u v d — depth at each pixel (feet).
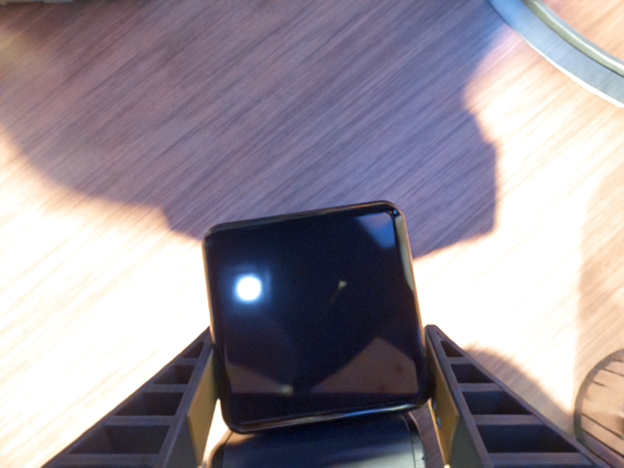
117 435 0.364
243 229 0.446
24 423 0.654
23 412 0.656
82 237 0.680
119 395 0.656
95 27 0.713
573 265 0.663
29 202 0.687
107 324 0.666
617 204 0.671
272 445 0.435
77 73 0.706
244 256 0.442
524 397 0.646
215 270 0.441
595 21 0.703
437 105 0.691
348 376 0.429
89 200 0.685
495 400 0.398
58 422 0.653
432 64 0.697
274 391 0.429
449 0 0.707
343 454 0.424
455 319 0.658
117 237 0.679
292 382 0.429
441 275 0.665
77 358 0.662
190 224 0.679
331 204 0.678
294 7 0.711
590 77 0.688
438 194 0.677
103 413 0.654
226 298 0.438
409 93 0.693
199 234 0.677
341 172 0.683
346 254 0.440
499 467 0.323
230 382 0.430
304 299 0.437
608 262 0.663
